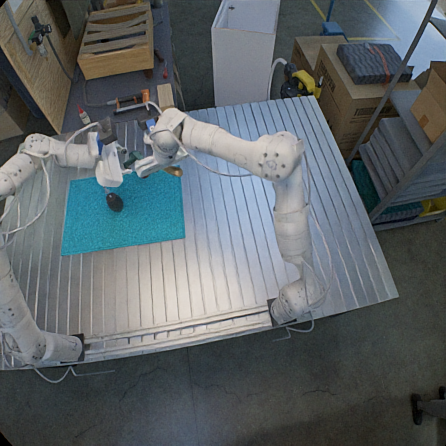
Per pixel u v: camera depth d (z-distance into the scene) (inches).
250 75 84.39
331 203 51.00
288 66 71.51
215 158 56.07
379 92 66.85
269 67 80.62
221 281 44.61
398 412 59.95
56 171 54.22
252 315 42.32
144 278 44.79
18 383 62.01
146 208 50.26
